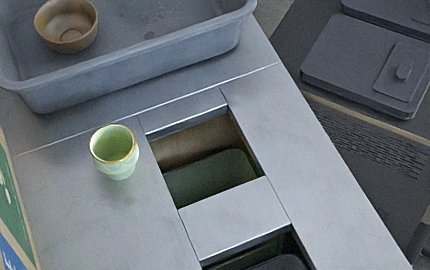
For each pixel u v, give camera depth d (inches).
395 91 59.48
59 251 42.02
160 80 49.51
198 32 45.42
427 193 64.43
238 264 51.44
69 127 47.41
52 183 44.85
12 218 37.01
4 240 32.23
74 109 48.30
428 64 61.32
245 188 43.96
